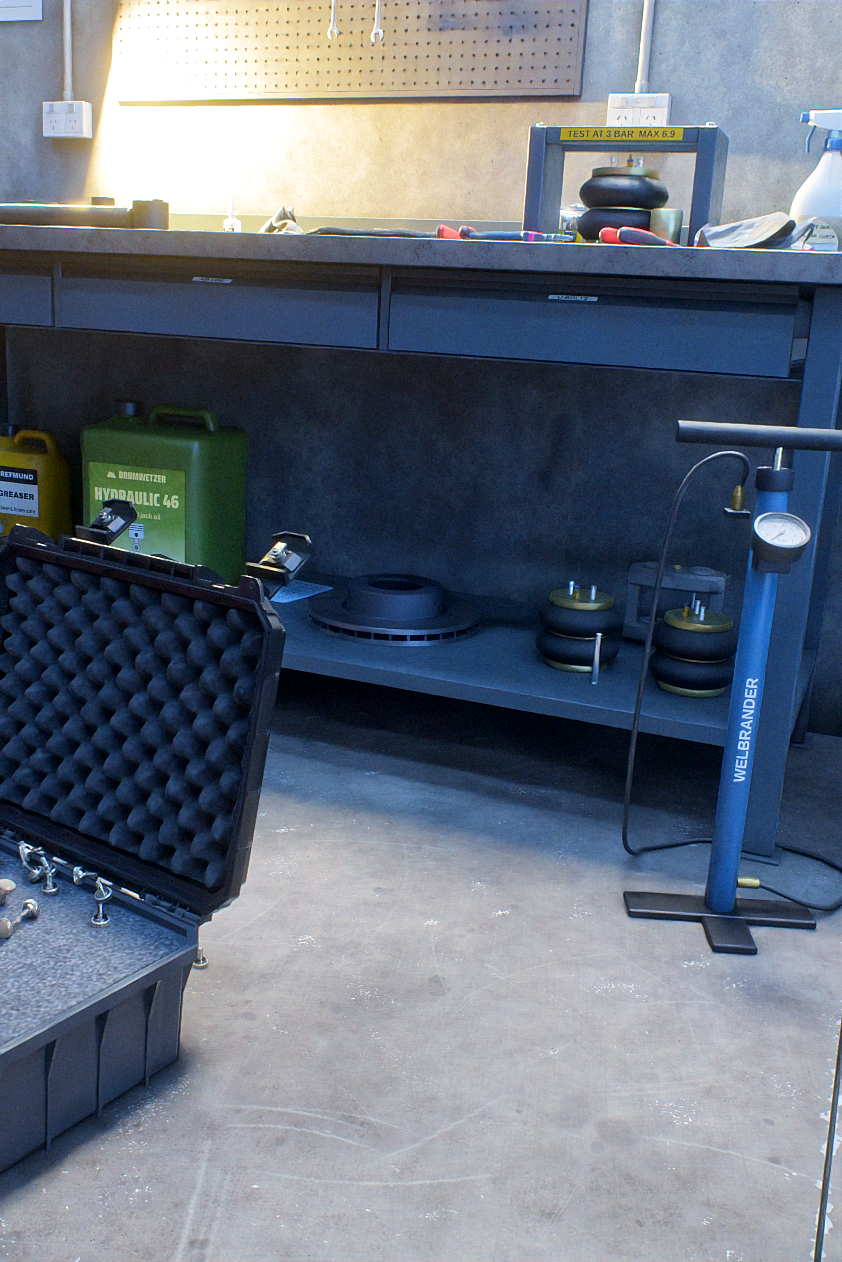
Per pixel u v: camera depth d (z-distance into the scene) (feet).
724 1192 3.680
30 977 3.793
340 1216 3.496
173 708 4.332
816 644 7.503
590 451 8.118
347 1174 3.668
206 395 9.160
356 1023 4.446
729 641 6.330
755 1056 4.380
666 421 7.879
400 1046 4.322
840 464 7.211
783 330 5.433
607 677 6.692
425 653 6.959
